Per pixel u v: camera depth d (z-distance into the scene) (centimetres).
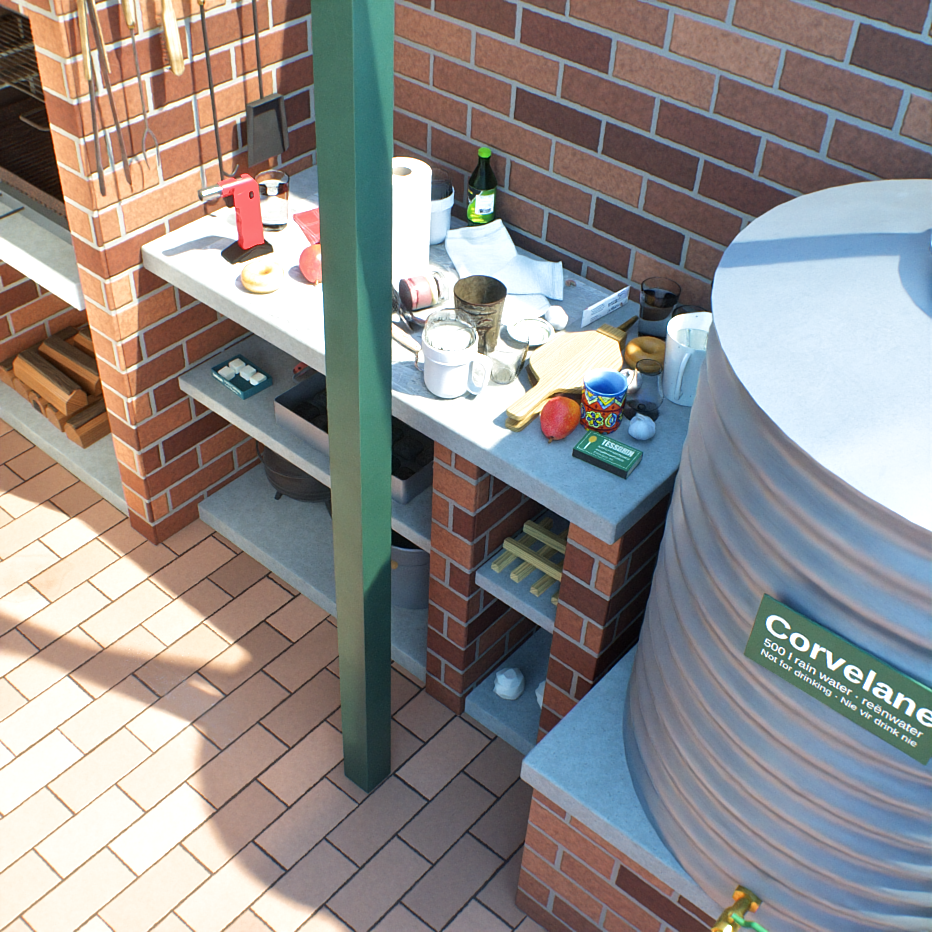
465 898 242.6
